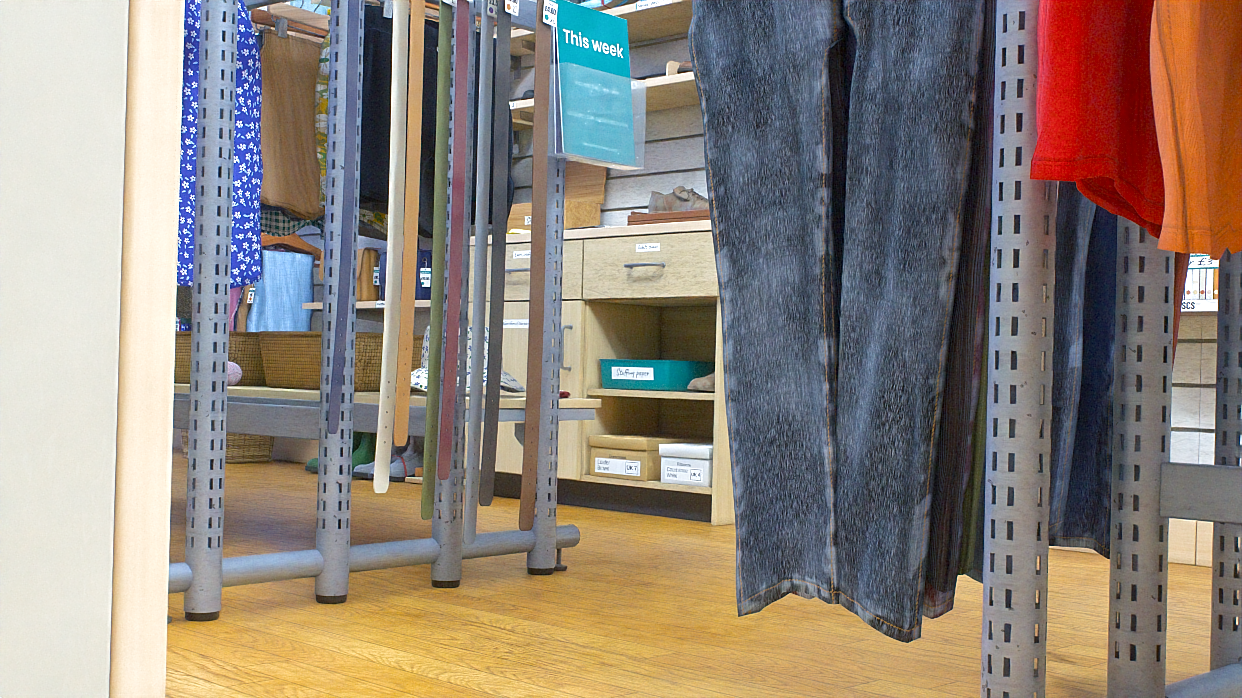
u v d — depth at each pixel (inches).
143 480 14.64
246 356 133.23
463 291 102.59
